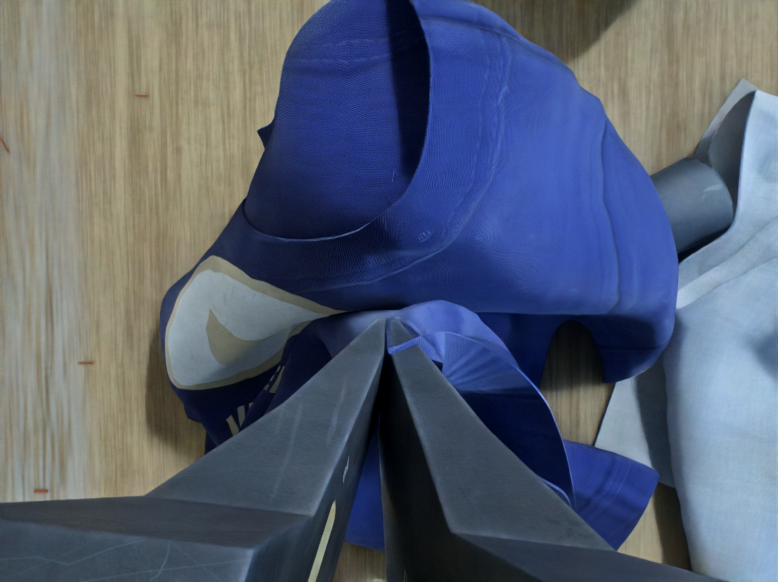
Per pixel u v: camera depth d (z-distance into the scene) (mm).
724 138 236
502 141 136
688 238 215
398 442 83
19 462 259
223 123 248
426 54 135
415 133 135
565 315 230
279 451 63
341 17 136
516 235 153
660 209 196
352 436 73
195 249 251
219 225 250
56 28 250
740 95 236
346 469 73
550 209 159
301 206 142
